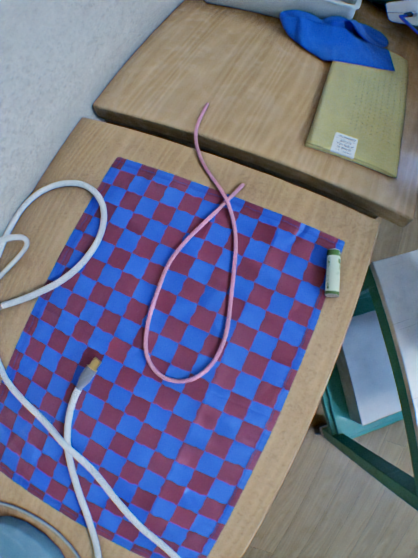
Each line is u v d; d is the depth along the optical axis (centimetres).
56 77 33.7
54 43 30.2
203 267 35.8
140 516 29.8
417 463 43.7
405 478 51.7
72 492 30.6
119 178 38.9
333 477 109.4
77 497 29.8
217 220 36.9
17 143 33.3
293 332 33.8
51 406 32.9
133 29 41.6
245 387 32.7
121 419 32.4
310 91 41.1
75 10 29.7
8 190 35.4
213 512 29.7
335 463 110.7
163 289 35.4
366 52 41.6
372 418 84.8
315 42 42.5
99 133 40.8
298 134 39.4
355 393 86.8
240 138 39.5
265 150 39.0
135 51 45.2
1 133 30.3
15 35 24.7
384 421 93.4
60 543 29.1
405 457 109.0
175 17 46.5
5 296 36.2
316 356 33.1
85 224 37.6
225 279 35.4
